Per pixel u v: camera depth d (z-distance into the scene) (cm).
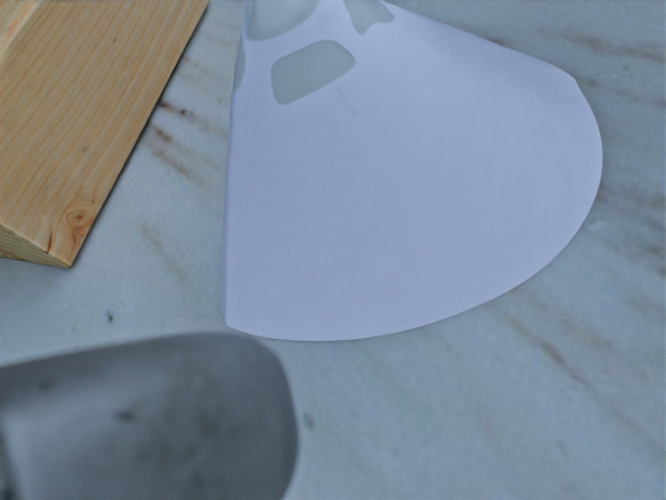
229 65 33.5
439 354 20.9
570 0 27.2
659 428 17.5
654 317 19.1
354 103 16.3
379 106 16.5
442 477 18.8
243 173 18.3
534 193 19.8
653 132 22.4
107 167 30.5
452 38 18.6
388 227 18.8
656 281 19.6
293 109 16.3
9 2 26.6
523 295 20.9
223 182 28.9
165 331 25.5
